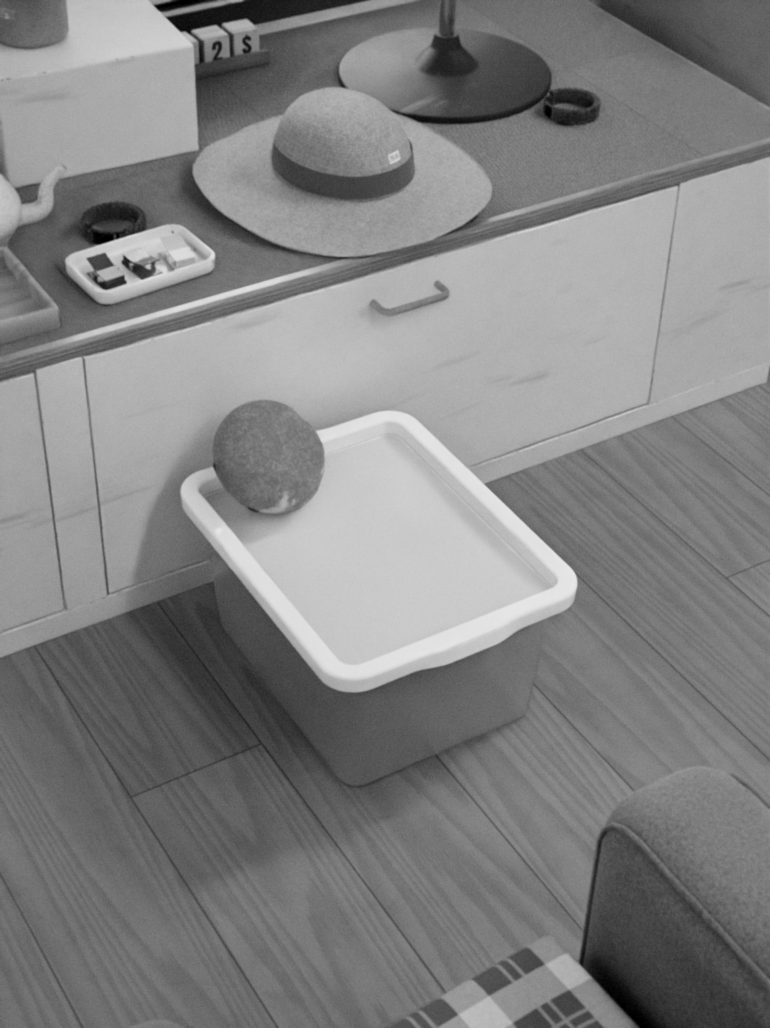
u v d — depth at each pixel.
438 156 2.430
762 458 2.666
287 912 1.968
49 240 2.252
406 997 1.882
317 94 2.326
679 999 1.281
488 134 2.517
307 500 2.173
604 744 2.184
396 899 1.986
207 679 2.261
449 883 2.006
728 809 1.308
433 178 2.365
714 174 2.488
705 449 2.682
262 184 2.341
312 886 1.998
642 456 2.664
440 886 2.002
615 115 2.575
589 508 2.560
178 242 2.212
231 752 2.160
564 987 1.326
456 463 2.256
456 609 2.074
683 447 2.685
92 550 2.264
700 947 1.247
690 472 2.635
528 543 2.131
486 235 2.320
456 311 2.370
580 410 2.623
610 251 2.464
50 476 2.159
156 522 2.296
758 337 2.753
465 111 2.548
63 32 2.349
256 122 2.532
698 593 2.415
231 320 2.172
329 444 2.298
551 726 2.207
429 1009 1.310
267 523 2.194
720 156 2.475
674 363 2.679
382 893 1.992
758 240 2.621
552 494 2.585
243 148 2.429
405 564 2.141
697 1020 1.266
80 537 2.241
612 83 2.662
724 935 1.233
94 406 2.134
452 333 2.389
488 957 1.925
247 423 2.146
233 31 2.651
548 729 2.203
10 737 2.173
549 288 2.441
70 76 2.299
